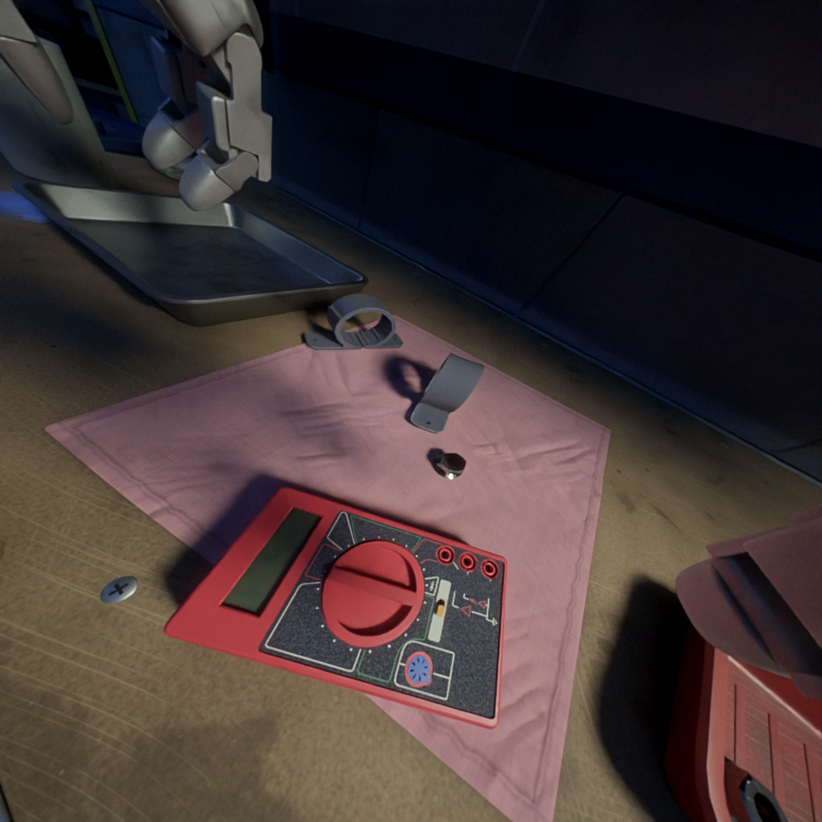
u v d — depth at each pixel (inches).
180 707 3.74
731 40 9.00
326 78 17.70
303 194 24.60
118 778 3.26
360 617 4.33
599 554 7.28
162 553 4.83
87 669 3.75
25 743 3.25
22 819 2.95
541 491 8.20
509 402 11.17
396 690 3.81
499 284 18.18
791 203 9.97
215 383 7.74
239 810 3.33
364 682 3.76
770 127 9.41
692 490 10.42
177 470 5.80
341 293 12.25
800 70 8.60
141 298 9.49
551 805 3.98
